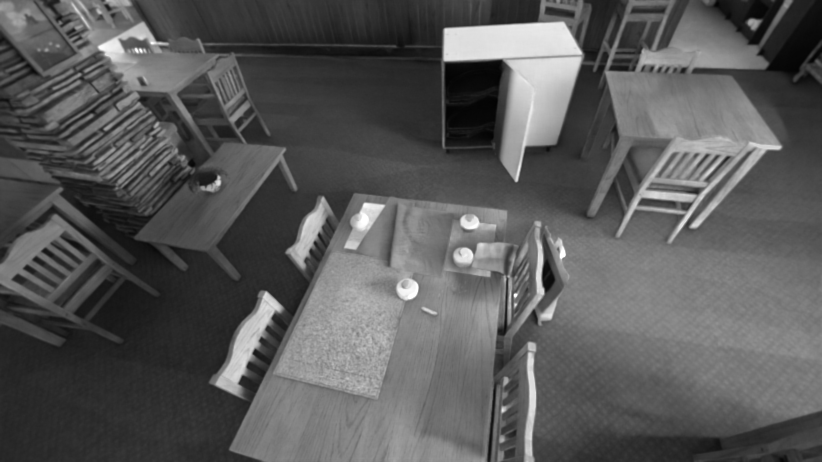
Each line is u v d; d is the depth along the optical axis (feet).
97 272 6.563
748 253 7.257
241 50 16.328
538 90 8.267
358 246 5.098
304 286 7.608
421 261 4.833
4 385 6.651
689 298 6.716
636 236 7.774
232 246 8.536
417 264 4.797
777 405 5.428
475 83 9.153
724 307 6.541
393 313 4.342
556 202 8.639
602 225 8.054
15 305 6.208
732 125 6.257
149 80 9.556
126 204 7.355
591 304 6.802
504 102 8.160
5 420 6.215
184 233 7.033
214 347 6.841
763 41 12.726
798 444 3.577
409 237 5.108
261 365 4.313
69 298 6.464
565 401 5.725
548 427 5.503
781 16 11.947
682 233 7.728
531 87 6.842
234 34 15.829
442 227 5.209
